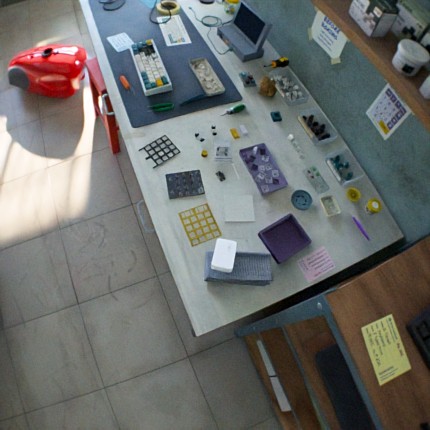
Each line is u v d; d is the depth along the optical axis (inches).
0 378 47.22
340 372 26.58
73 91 71.83
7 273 55.36
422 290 20.72
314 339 28.42
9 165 65.31
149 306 55.52
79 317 53.52
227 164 34.16
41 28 87.28
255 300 28.28
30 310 53.00
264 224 31.53
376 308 19.97
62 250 58.39
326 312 20.18
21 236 58.74
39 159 66.48
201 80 38.75
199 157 34.27
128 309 54.96
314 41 35.38
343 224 32.24
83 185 64.59
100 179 65.49
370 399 17.68
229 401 49.61
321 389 26.93
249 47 41.15
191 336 53.90
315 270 29.85
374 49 20.82
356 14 21.94
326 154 35.95
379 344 18.90
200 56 41.33
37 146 67.91
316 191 33.66
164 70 38.11
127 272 57.78
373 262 39.09
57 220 60.89
